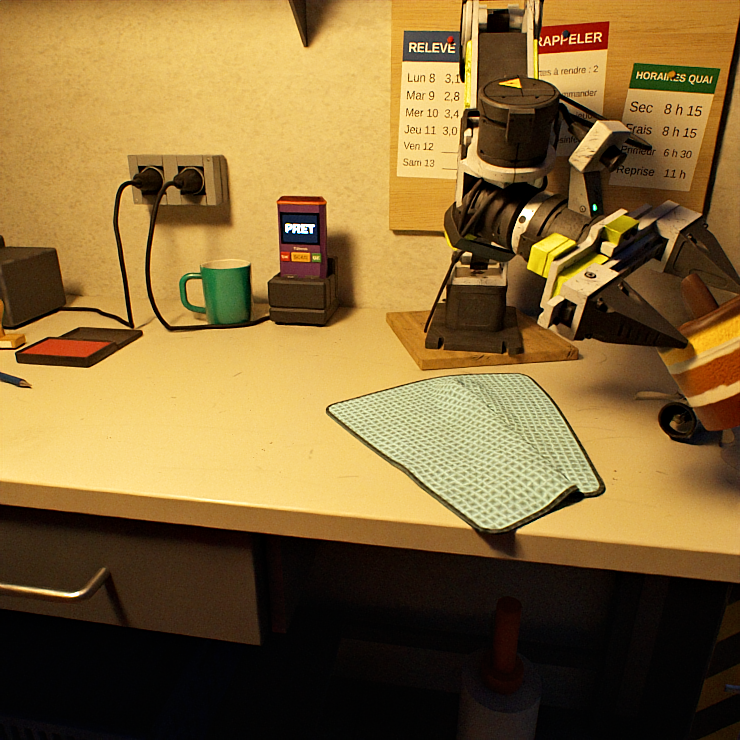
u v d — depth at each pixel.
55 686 1.098
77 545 0.555
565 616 1.242
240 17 0.929
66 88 1.014
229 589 0.543
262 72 0.953
